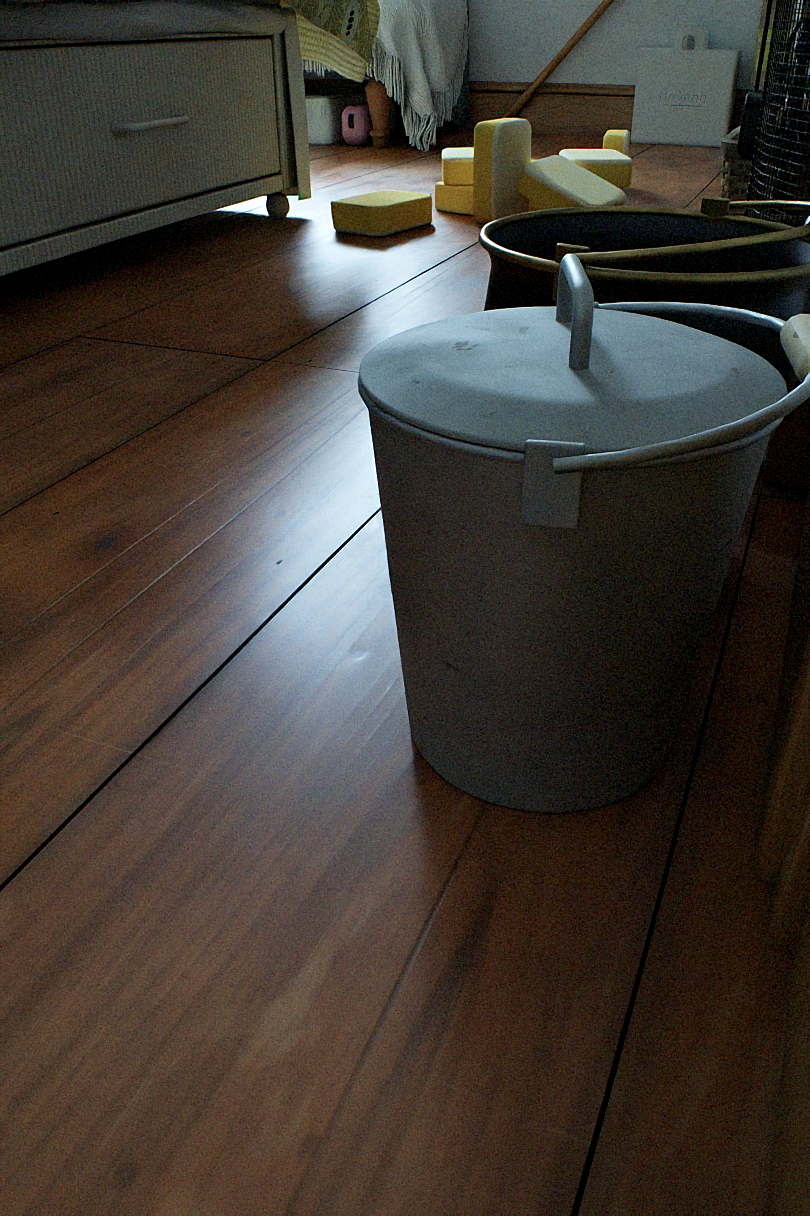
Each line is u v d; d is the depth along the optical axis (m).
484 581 0.390
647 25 2.999
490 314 0.456
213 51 1.519
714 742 0.513
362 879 0.433
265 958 0.396
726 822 0.462
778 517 0.741
